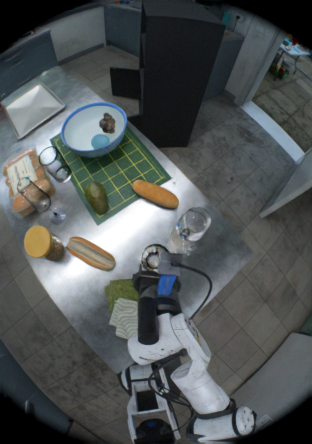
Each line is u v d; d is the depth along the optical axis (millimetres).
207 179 1751
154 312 345
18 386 881
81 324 571
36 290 1394
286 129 2072
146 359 316
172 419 491
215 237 679
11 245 1465
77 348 1302
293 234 1684
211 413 255
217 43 760
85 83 2025
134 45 1977
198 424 257
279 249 1633
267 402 852
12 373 949
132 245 653
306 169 1293
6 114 758
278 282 1552
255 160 1863
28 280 1407
